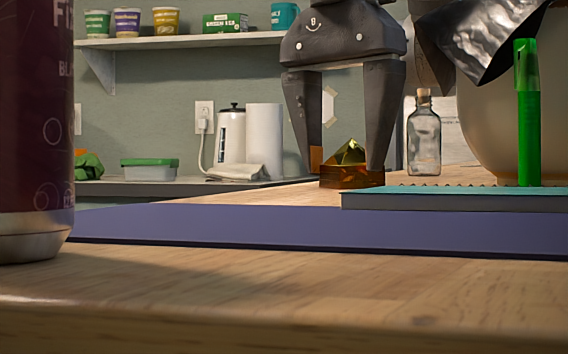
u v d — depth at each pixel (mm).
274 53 3454
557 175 843
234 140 3223
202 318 267
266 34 3207
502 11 817
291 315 260
